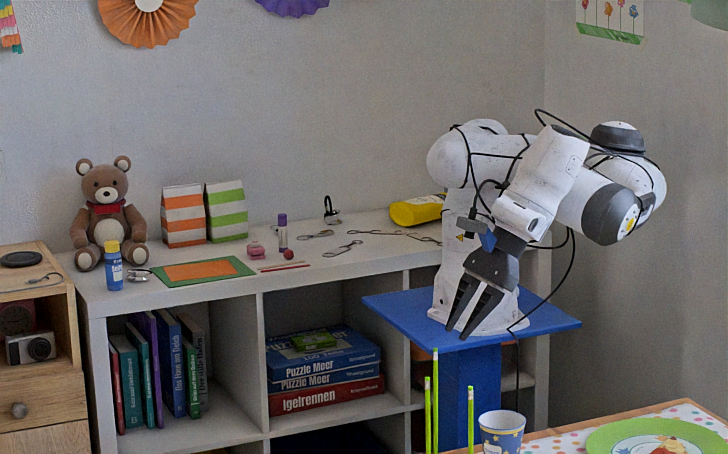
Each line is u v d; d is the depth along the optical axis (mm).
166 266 3183
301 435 3649
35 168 3241
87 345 3027
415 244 3309
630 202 2219
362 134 3552
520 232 2185
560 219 2266
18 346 2997
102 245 3205
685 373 3302
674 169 3237
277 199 3506
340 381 3352
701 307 3210
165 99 3324
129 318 3351
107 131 3288
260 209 3495
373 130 3562
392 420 3429
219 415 3315
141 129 3320
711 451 2233
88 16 3199
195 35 3313
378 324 3429
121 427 3209
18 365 3015
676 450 2225
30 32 3155
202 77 3347
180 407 3299
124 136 3308
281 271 3140
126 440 3189
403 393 3345
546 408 3517
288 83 3438
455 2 3560
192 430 3237
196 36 3314
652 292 3389
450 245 2879
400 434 3395
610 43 3409
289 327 3611
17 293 2922
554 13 3628
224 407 3359
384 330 3400
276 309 3583
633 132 2611
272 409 3287
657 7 3206
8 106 3178
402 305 2990
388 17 3498
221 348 3430
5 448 2976
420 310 2958
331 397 3351
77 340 3003
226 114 3395
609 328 3592
